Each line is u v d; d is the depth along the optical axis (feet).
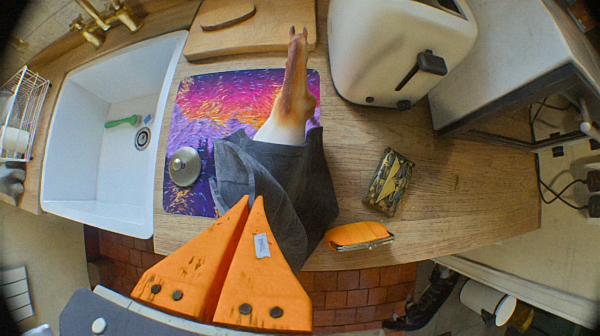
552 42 0.224
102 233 3.555
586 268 0.479
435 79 0.664
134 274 3.502
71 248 2.548
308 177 0.926
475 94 0.616
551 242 0.860
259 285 0.200
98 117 1.584
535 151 0.965
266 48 1.007
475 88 0.609
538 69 0.300
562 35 0.187
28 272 1.279
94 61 1.046
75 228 2.775
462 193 0.992
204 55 0.991
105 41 1.039
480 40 0.512
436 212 0.972
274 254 0.251
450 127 0.830
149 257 3.594
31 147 0.815
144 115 1.764
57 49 0.910
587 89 0.203
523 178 1.035
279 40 0.976
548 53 0.249
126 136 1.727
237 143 0.714
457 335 3.597
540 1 0.205
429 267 3.834
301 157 0.598
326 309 3.682
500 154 1.042
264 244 0.266
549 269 0.816
